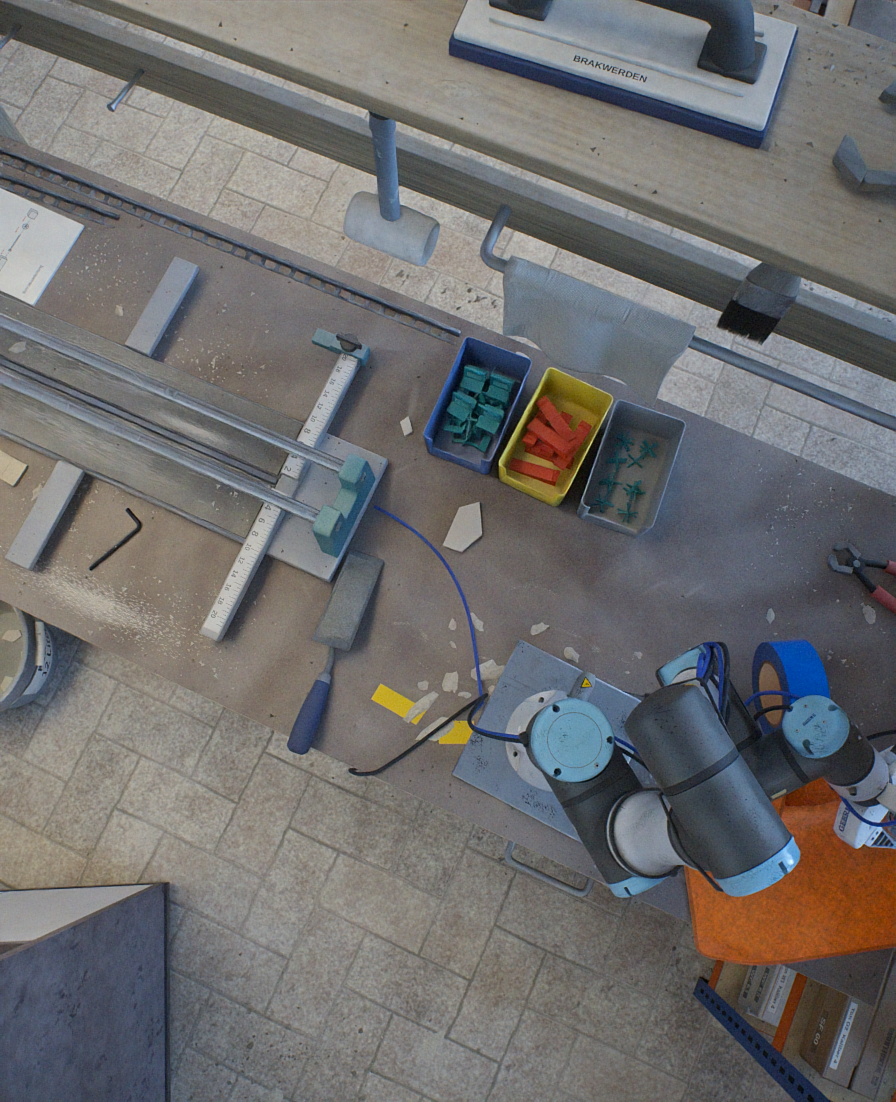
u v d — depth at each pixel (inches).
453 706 46.43
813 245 24.22
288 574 48.07
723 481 48.93
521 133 25.10
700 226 24.66
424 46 25.79
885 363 36.57
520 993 72.28
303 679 46.83
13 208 53.03
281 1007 72.25
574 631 47.21
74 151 90.19
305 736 44.61
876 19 89.50
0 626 79.30
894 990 51.30
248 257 52.25
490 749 45.33
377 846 74.96
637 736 29.87
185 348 51.02
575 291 36.61
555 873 74.31
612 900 73.78
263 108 38.64
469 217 87.91
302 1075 71.10
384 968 72.83
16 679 69.21
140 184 89.22
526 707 44.05
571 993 72.23
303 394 50.34
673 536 48.28
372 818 75.47
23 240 52.55
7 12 39.88
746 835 28.31
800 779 35.91
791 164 24.79
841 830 39.17
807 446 82.28
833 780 36.51
